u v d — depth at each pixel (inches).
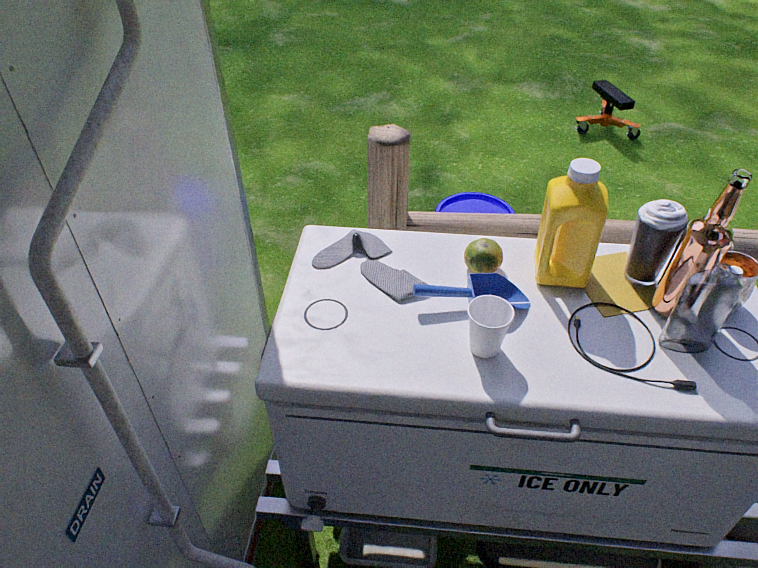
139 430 35.65
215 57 43.35
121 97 31.07
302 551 61.72
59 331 27.09
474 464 44.19
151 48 33.95
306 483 48.65
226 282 49.57
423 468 45.28
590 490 45.00
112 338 31.81
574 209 41.50
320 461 46.07
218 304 47.98
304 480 48.34
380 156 54.00
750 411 38.31
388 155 53.63
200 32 40.73
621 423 38.78
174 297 39.39
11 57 22.80
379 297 46.06
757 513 52.08
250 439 60.10
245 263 54.46
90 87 28.23
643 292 46.38
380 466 45.70
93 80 28.44
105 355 31.21
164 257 37.48
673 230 42.58
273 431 44.71
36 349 25.55
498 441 41.84
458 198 91.04
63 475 28.16
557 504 46.97
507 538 50.91
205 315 45.26
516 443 41.79
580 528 49.26
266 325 62.73
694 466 41.56
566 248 44.97
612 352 41.97
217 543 51.64
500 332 39.38
